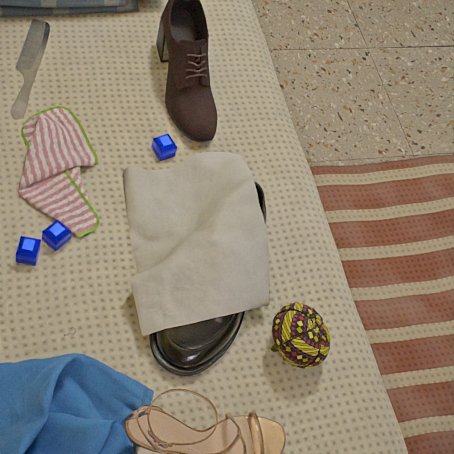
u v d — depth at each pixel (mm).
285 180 1224
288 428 1009
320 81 2215
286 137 1277
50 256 1067
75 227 1089
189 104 1207
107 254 1088
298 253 1156
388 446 1028
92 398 971
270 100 1311
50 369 940
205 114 1207
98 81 1250
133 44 1310
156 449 843
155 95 1261
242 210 1071
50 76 1235
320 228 1197
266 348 1063
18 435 895
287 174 1232
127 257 1092
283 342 1007
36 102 1201
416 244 1972
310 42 2292
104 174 1158
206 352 1005
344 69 2262
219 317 1016
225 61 1334
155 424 879
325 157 2068
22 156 1144
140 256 1093
